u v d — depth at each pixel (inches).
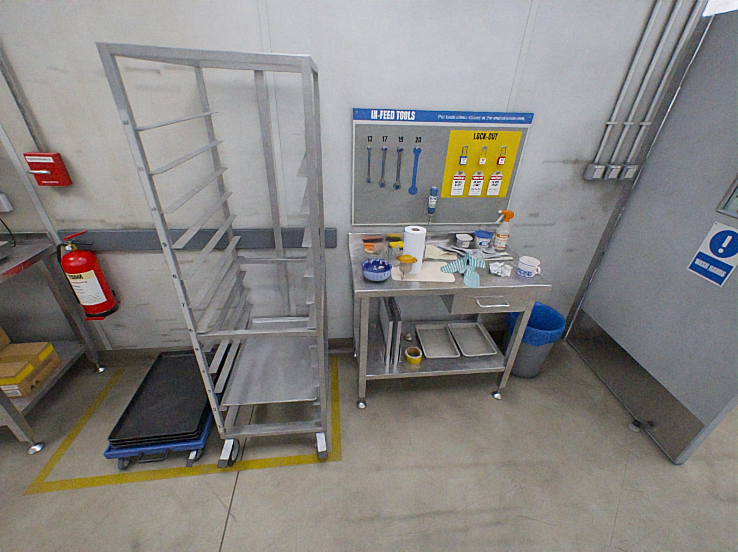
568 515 60.82
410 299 89.49
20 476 63.85
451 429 74.75
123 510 59.17
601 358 89.14
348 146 67.85
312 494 62.05
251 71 59.67
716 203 62.34
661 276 72.61
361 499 61.59
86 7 53.35
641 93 68.48
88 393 80.26
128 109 35.79
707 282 63.64
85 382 83.07
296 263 80.06
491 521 59.38
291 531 56.98
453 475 65.98
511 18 60.18
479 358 79.89
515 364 87.73
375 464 67.26
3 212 67.15
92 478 63.64
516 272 68.28
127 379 84.18
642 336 77.07
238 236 71.51
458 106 66.43
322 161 68.76
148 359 89.13
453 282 64.18
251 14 55.78
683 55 66.60
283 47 58.44
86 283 69.81
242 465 66.25
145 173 38.85
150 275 77.39
